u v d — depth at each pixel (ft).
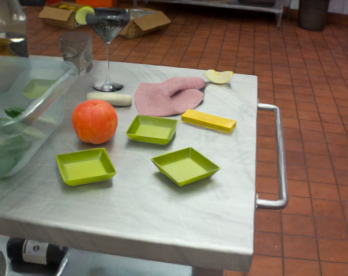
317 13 17.429
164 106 3.266
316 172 8.441
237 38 16.019
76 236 2.151
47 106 3.281
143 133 2.962
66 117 3.142
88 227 2.141
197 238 2.122
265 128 9.928
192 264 2.129
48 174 2.511
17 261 4.859
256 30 17.190
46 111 3.208
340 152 9.169
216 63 13.494
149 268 4.948
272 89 11.958
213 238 2.128
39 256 4.746
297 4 18.781
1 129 2.794
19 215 2.175
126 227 2.161
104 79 3.796
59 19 15.651
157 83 3.729
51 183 2.437
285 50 15.150
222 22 17.927
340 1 18.787
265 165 8.569
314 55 14.911
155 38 15.421
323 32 17.782
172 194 2.422
